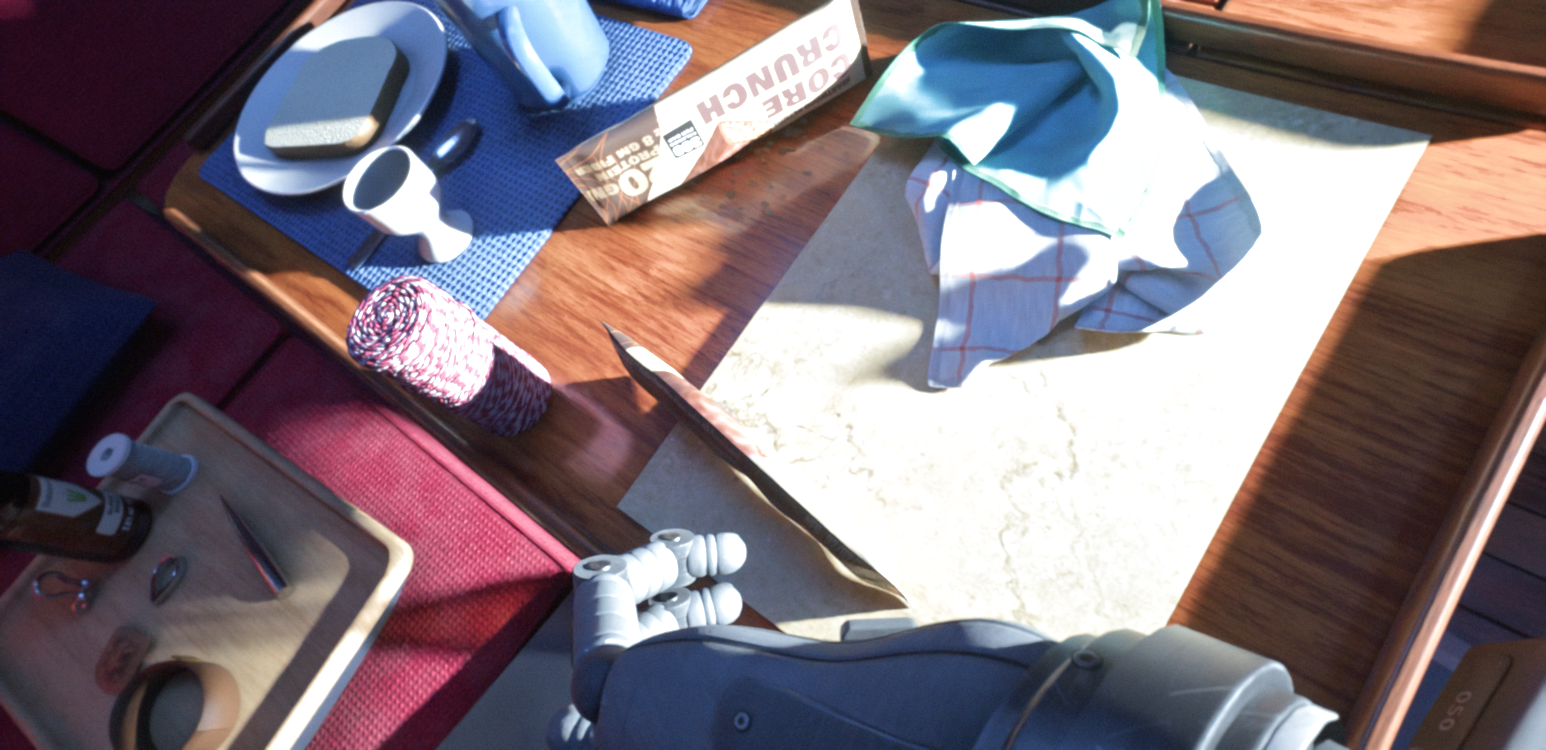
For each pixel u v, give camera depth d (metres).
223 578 0.706
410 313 0.320
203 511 0.748
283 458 0.734
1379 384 0.295
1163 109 0.365
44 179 1.111
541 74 0.421
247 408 0.896
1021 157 0.361
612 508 0.368
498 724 0.622
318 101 0.541
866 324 0.365
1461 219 0.311
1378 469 0.283
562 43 0.450
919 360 0.350
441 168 0.505
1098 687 0.083
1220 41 0.368
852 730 0.106
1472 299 0.298
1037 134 0.369
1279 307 0.314
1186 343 0.319
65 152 1.158
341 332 0.473
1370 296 0.309
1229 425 0.301
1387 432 0.287
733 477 0.352
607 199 0.423
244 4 1.196
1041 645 0.106
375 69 0.537
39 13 1.050
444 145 0.508
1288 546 0.281
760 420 0.360
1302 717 0.082
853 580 0.318
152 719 0.661
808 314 0.377
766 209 0.416
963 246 0.345
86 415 0.937
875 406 0.347
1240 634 0.274
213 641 0.678
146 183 1.160
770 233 0.408
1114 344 0.327
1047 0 0.407
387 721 0.676
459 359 0.338
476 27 0.426
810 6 0.471
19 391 0.872
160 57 1.148
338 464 0.814
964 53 0.407
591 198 0.422
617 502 0.369
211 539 0.730
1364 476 0.283
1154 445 0.306
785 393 0.362
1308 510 0.284
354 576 0.666
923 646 0.110
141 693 0.656
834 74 0.412
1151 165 0.346
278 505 0.724
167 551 0.739
